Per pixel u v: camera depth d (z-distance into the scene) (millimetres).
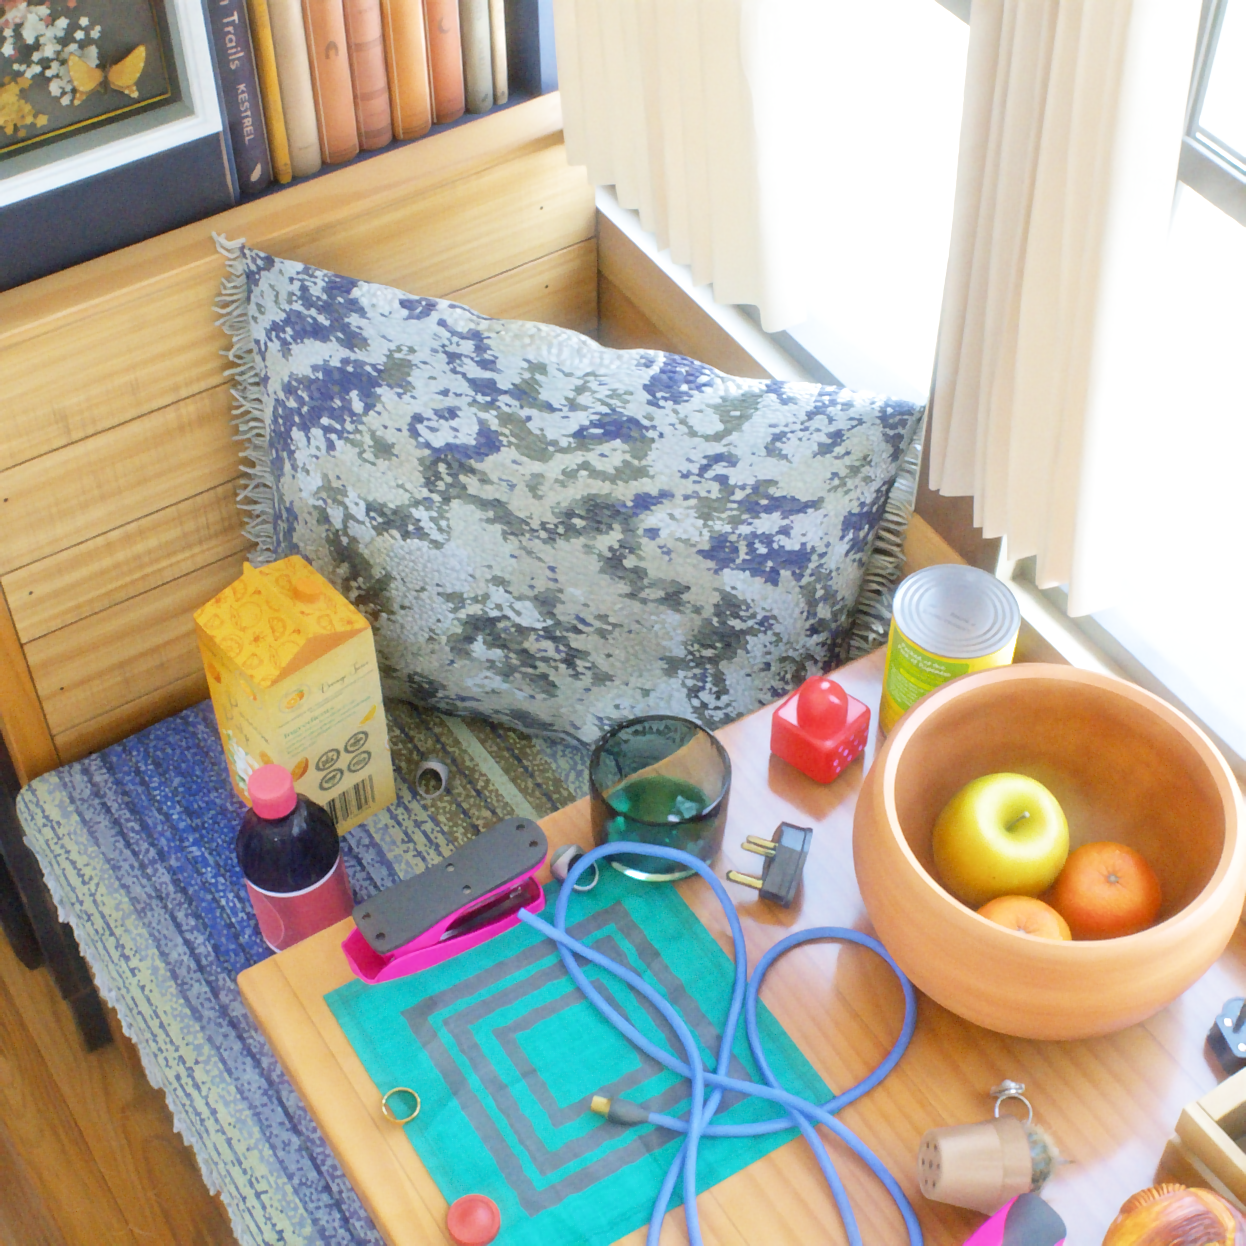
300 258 1439
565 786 1562
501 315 1585
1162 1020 1162
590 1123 1119
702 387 1334
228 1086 1408
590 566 1405
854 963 1188
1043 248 1048
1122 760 1201
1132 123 938
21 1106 1951
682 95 1297
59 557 1494
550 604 1451
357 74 1440
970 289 1112
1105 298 1012
